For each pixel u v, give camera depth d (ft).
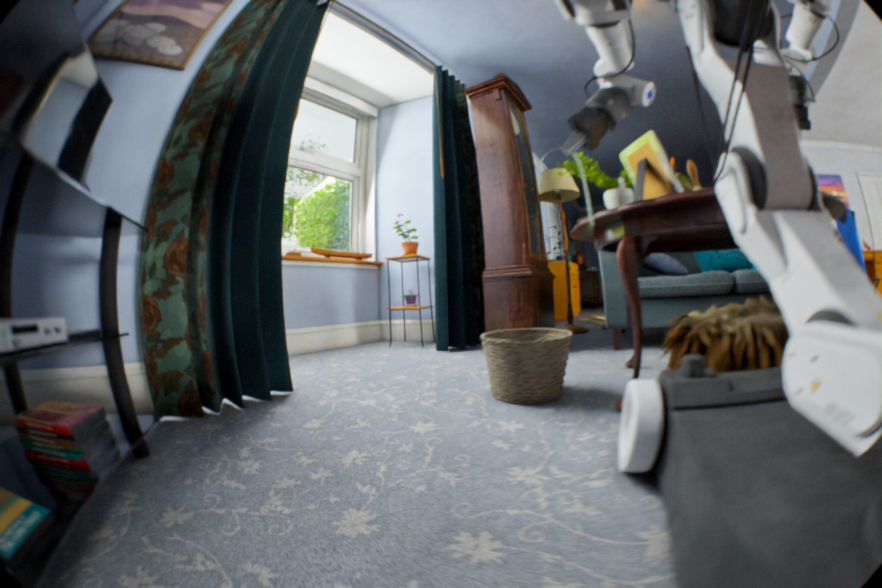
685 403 1.107
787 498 0.263
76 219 0.888
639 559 0.614
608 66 1.309
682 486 0.713
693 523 0.487
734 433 0.734
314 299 6.340
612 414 2.213
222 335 2.570
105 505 0.541
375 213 7.909
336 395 3.231
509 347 2.734
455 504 1.272
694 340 1.766
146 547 0.446
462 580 0.702
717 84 0.797
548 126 9.545
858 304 0.323
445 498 1.334
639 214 2.149
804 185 0.639
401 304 7.717
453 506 1.255
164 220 2.033
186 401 2.032
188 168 2.090
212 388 2.281
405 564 0.806
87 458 0.605
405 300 6.962
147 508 0.718
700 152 9.422
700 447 0.742
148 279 1.972
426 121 7.502
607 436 1.837
